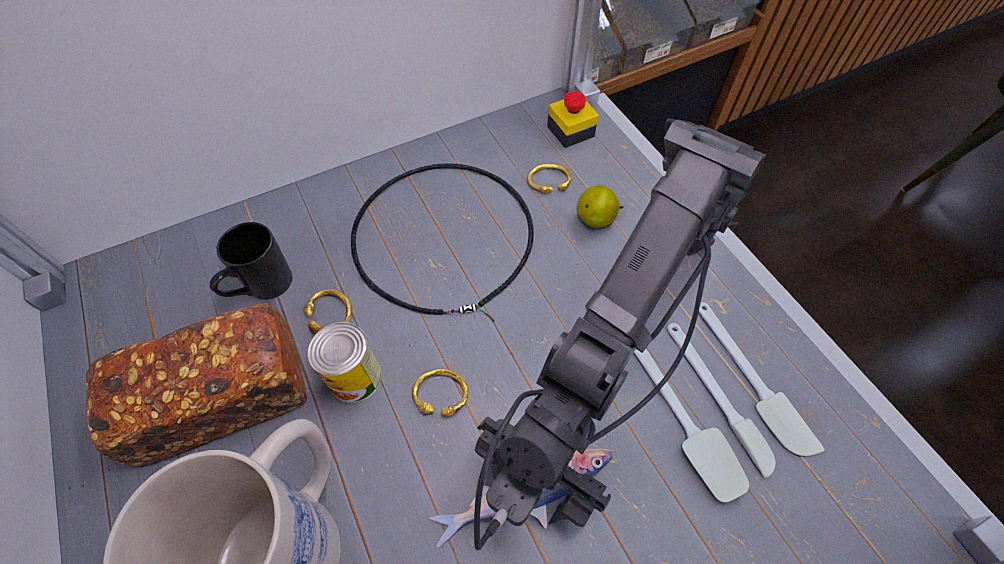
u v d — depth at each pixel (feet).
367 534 2.241
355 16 2.648
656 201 1.673
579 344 1.719
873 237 6.078
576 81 3.527
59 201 2.662
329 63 2.772
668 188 1.651
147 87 2.450
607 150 3.386
